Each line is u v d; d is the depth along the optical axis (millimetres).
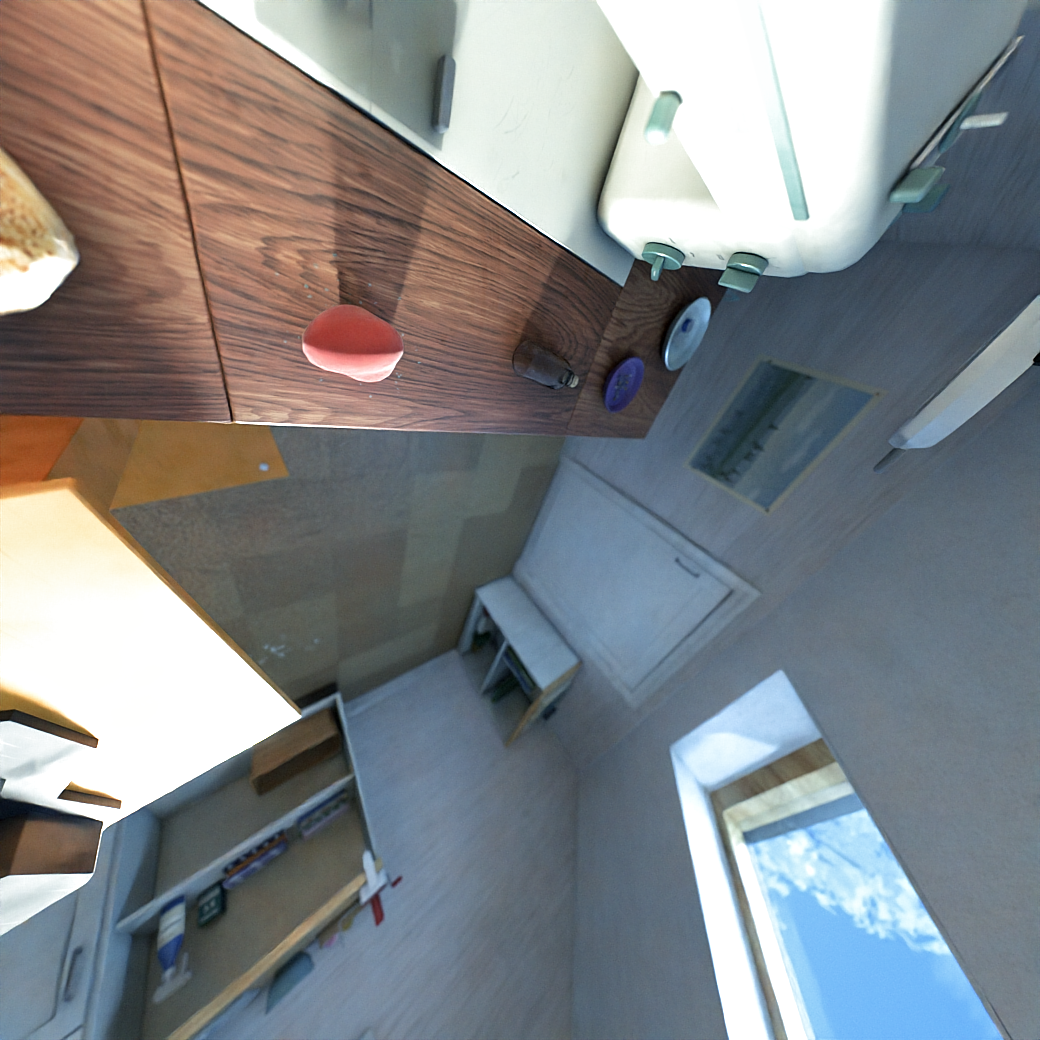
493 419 382
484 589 2094
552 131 243
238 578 1045
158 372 194
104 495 477
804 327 943
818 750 930
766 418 1040
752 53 107
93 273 161
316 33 158
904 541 802
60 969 878
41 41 124
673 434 1282
